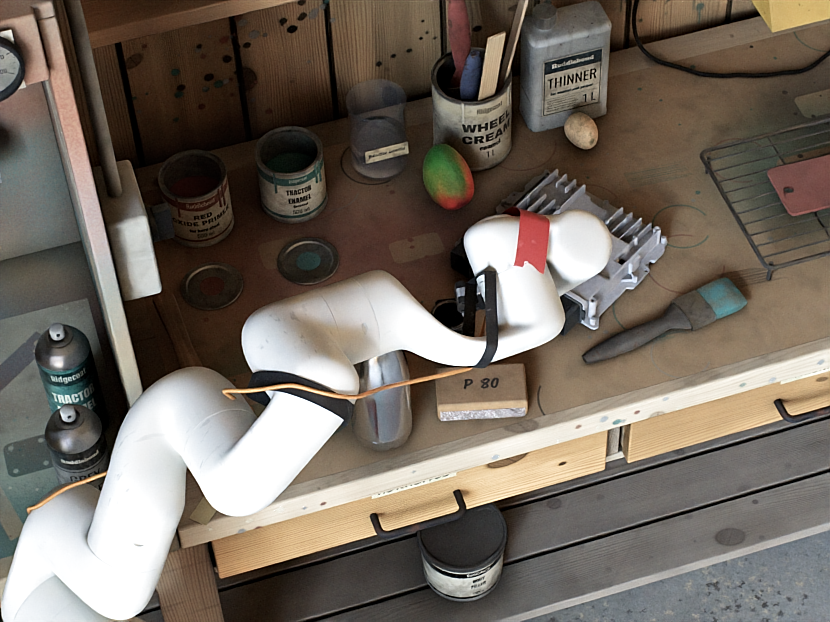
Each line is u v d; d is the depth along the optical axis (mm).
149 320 2452
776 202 2496
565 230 1999
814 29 2761
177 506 1931
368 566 2953
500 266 1970
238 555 2368
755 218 2529
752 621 3122
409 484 2318
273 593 2928
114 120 2582
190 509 2263
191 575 2399
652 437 2459
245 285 2484
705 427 2480
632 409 2347
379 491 2309
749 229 2517
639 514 2998
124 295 2014
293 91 2644
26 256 2530
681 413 2439
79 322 2453
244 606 2915
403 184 2590
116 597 1954
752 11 2808
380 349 1926
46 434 2148
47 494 2005
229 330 2436
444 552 2843
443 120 2552
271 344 1863
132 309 2465
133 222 1939
